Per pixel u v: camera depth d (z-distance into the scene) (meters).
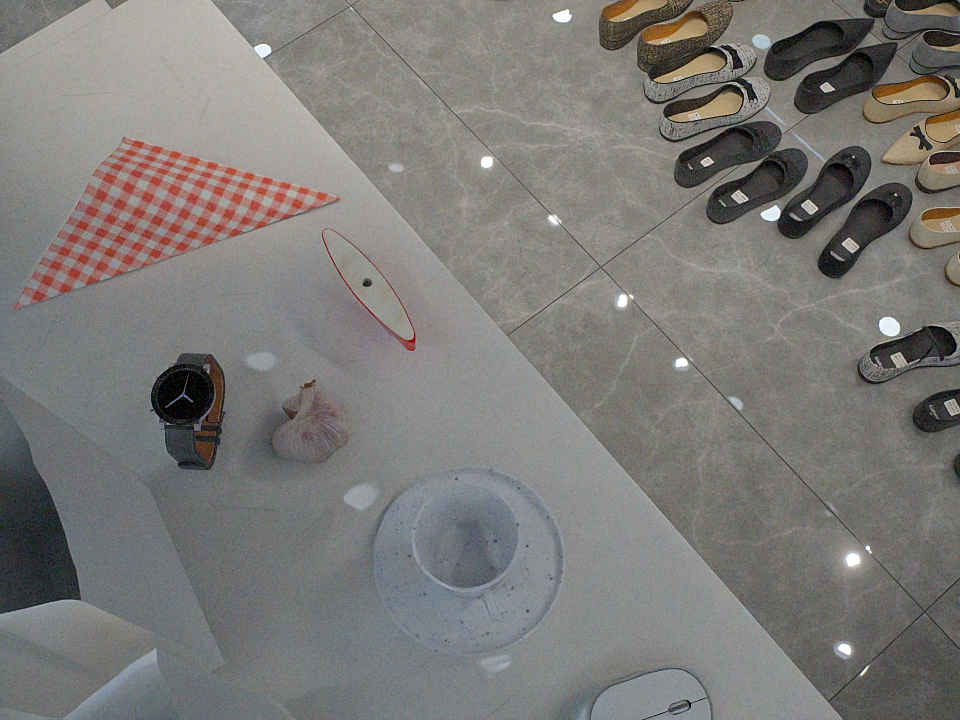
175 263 0.836
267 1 2.104
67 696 0.577
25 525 0.708
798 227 1.811
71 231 0.792
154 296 0.824
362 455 0.767
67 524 0.473
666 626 0.712
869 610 1.588
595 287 1.823
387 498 0.753
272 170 0.870
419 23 2.071
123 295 0.825
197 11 0.942
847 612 1.587
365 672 0.704
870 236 1.804
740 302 1.805
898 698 1.534
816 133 1.944
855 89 1.957
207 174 0.829
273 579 0.731
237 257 0.837
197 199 0.813
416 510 0.745
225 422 0.780
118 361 0.802
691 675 0.682
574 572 0.729
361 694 0.698
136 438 0.776
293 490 0.757
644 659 0.704
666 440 1.707
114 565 0.523
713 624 0.712
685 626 0.712
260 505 0.753
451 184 1.915
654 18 2.037
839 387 1.737
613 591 0.723
